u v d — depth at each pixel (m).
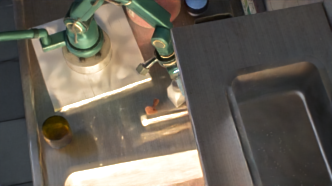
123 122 1.890
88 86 1.932
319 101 1.093
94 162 1.838
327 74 1.070
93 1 1.623
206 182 1.098
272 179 1.093
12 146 2.783
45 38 1.859
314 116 1.127
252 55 1.201
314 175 1.095
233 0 2.001
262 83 1.112
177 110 1.833
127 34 2.007
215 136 1.133
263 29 1.225
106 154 1.848
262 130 1.132
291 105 1.152
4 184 2.710
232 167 1.108
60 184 1.812
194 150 1.858
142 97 1.924
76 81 1.940
